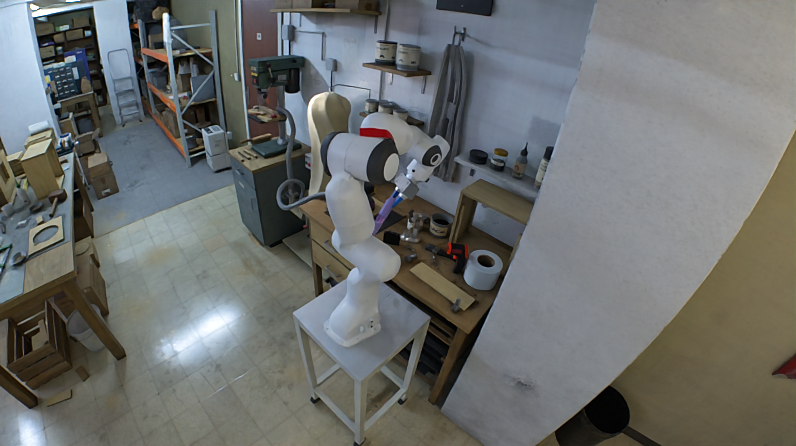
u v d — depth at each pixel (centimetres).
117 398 131.1
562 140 72.3
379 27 166.5
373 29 169.8
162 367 155.9
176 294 203.9
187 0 355.7
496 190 143.7
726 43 39.9
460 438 150.2
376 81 183.9
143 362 154.7
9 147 206.1
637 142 60.1
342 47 191.6
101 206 273.6
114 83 433.1
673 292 63.8
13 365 100.6
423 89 163.6
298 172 247.4
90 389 129.0
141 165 356.6
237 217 290.7
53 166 166.3
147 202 291.4
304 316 113.8
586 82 63.1
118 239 238.4
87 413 117.2
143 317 181.1
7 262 100.8
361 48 181.4
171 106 334.0
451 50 137.6
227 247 254.4
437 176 175.2
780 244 74.2
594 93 62.9
